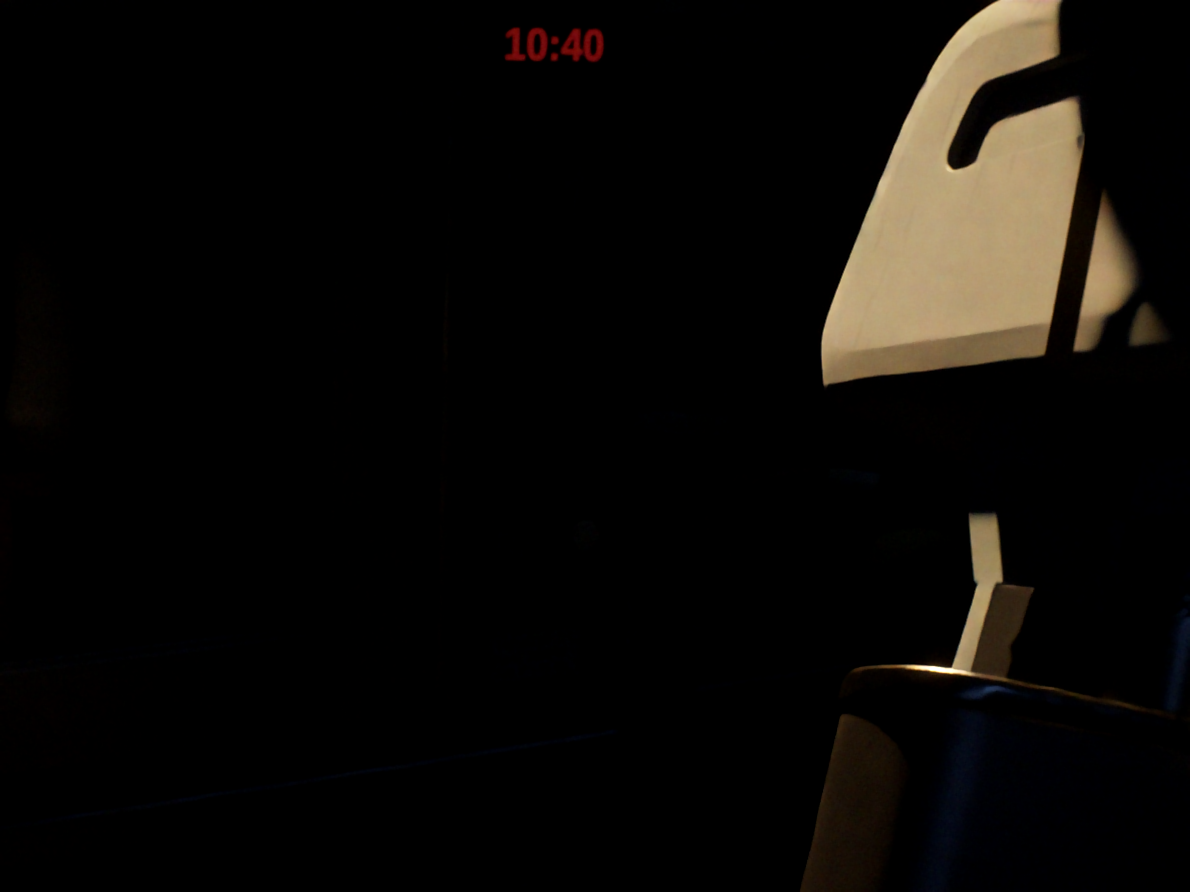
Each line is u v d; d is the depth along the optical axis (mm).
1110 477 318
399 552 1383
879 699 281
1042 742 269
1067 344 295
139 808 1333
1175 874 260
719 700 1482
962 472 2156
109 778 1375
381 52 1310
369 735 1472
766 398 2294
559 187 1389
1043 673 298
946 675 274
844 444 2155
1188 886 259
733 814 1540
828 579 1752
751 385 2281
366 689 1390
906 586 1739
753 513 1961
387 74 1315
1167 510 1782
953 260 337
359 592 1374
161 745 1327
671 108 2188
